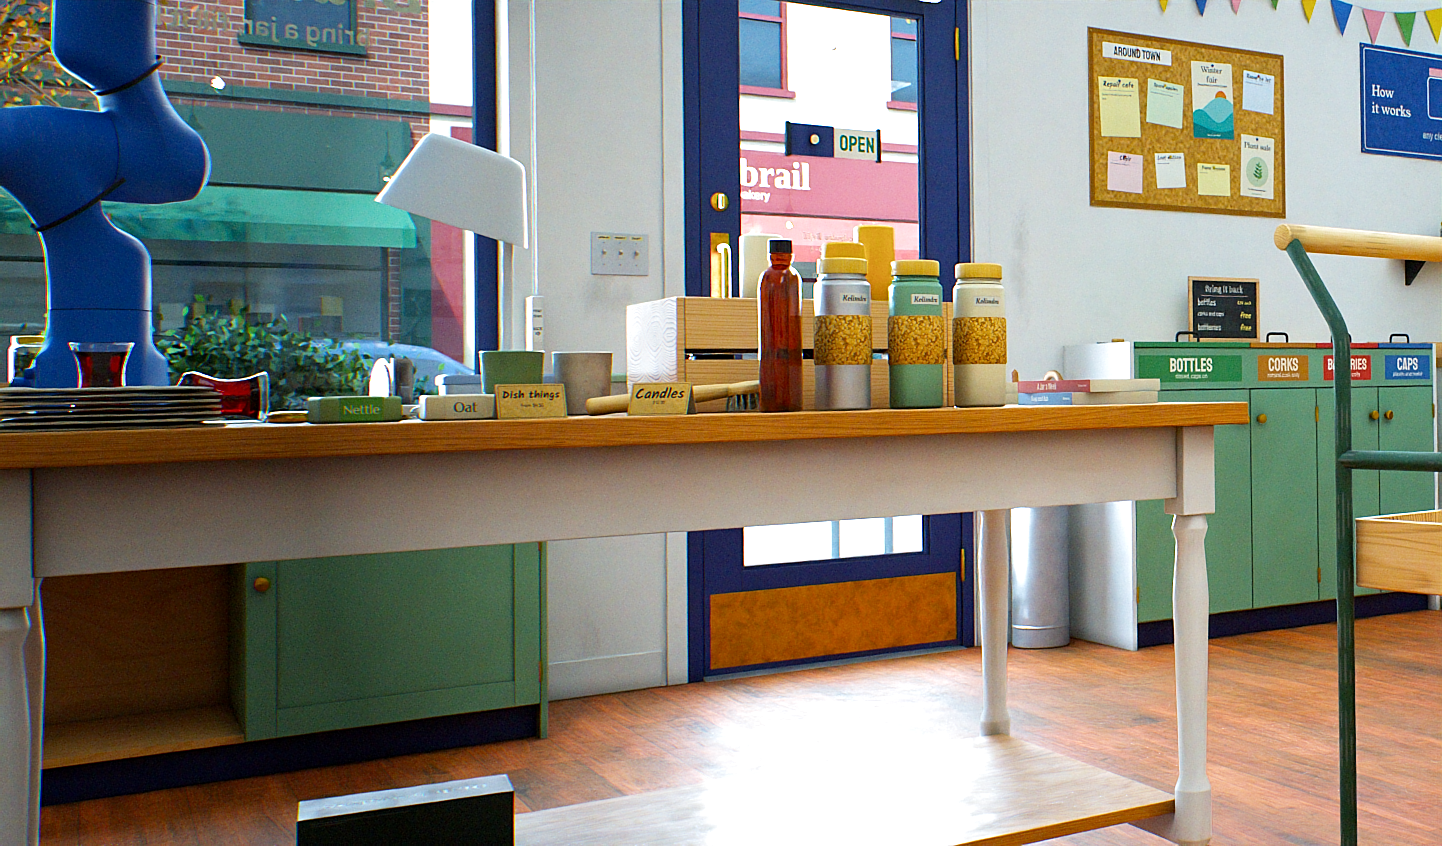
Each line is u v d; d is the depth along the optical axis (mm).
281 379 6383
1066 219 5686
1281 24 6296
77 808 3510
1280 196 6274
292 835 3243
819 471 2135
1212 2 6092
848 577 5174
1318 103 6406
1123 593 5328
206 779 3714
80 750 3602
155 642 4045
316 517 1784
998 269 2337
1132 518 5287
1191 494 2480
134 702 4018
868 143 5239
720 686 4786
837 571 5151
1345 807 1871
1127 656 5178
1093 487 2395
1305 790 3424
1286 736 3954
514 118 4583
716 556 4916
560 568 4643
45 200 2083
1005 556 3056
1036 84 5620
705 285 4906
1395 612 6060
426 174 2199
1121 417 2358
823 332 2184
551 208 4640
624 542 4752
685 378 2215
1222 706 4339
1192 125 6020
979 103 5465
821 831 2381
